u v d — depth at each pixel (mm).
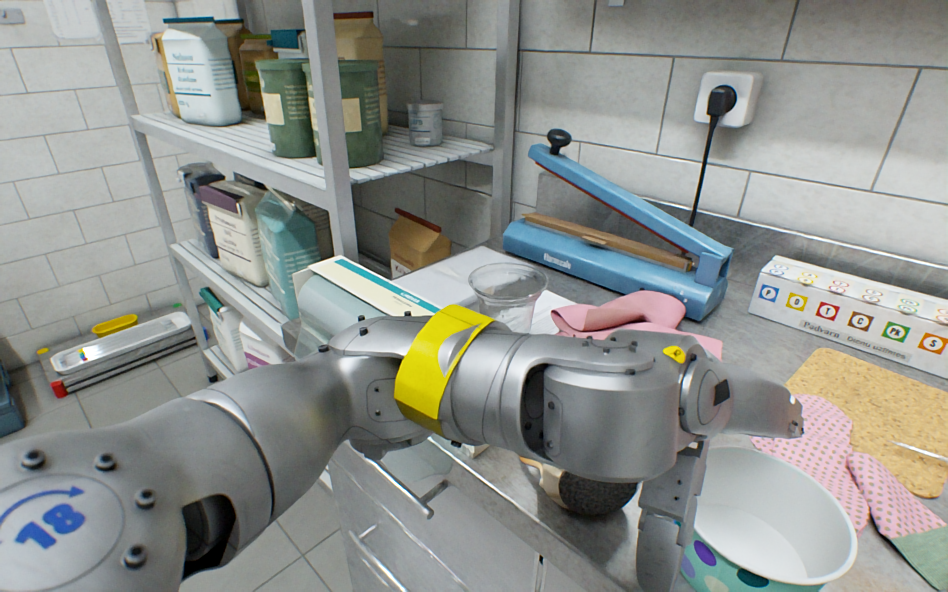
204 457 175
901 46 578
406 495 554
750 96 670
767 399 278
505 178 1041
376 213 1489
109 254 2161
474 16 991
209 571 1283
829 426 493
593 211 938
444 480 566
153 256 2294
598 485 390
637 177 869
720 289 693
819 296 637
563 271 816
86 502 137
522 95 978
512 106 979
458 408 239
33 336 2060
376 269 1494
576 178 767
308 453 214
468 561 597
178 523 150
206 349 1900
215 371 1966
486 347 239
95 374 1949
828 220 690
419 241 1091
